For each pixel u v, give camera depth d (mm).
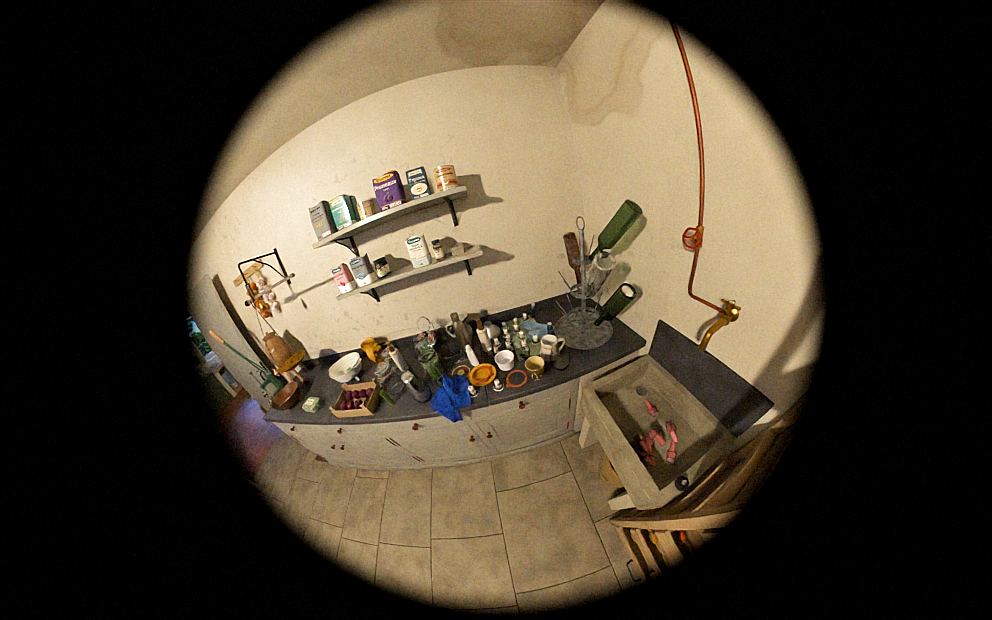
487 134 766
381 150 686
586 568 333
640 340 779
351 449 805
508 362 870
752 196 204
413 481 917
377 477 913
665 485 293
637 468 363
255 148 336
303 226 716
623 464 413
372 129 622
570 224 1058
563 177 930
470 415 762
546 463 973
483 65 570
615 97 453
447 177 675
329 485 752
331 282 896
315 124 498
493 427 858
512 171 875
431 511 726
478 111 701
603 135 626
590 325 844
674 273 545
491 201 925
